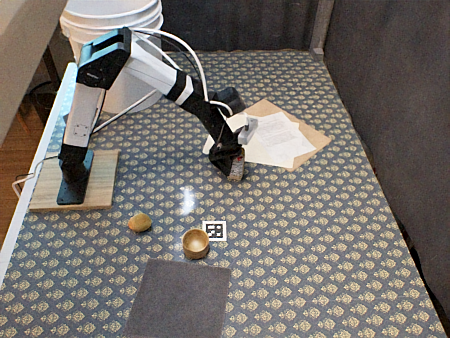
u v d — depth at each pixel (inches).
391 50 41.51
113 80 33.58
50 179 43.23
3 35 3.62
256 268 37.14
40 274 36.02
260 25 61.51
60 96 54.75
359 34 48.98
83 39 44.45
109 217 40.68
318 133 50.48
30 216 40.45
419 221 38.11
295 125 51.43
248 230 40.08
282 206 42.34
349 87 53.30
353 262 37.86
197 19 60.04
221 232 39.81
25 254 37.39
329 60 60.29
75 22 43.11
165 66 35.62
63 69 97.38
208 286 35.41
